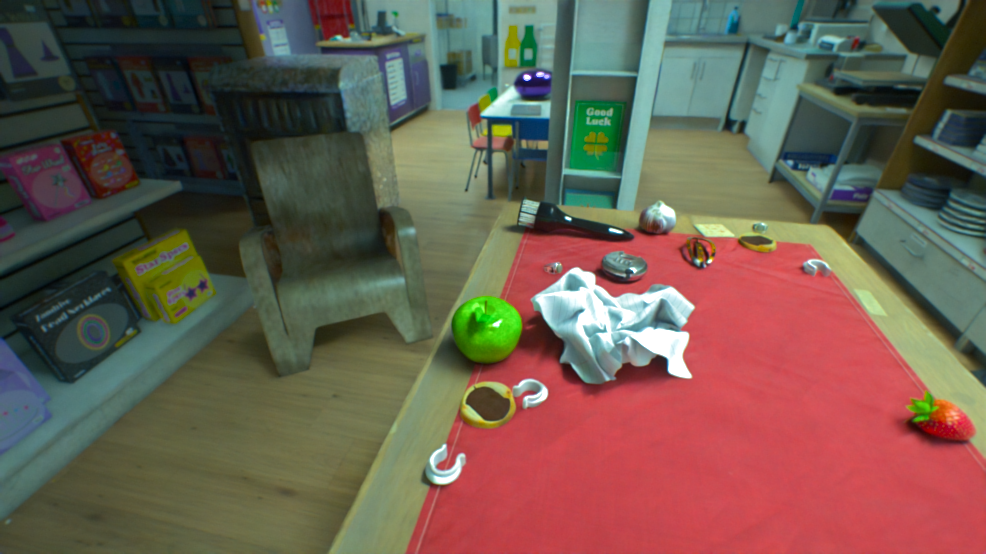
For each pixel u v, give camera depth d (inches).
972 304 70.35
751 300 23.63
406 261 69.81
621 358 17.12
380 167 108.20
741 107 183.01
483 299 19.41
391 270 71.90
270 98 89.84
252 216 106.01
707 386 18.45
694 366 19.46
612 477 14.99
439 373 19.32
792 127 131.68
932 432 15.90
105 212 62.43
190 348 72.80
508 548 13.09
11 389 52.04
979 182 90.01
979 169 74.65
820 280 25.22
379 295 70.51
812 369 19.23
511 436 16.44
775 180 140.68
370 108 100.04
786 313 22.63
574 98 43.48
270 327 65.74
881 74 102.54
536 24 204.48
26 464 51.75
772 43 147.05
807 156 132.00
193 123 125.14
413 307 73.26
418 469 15.38
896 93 105.92
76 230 59.11
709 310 22.92
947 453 15.64
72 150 62.88
